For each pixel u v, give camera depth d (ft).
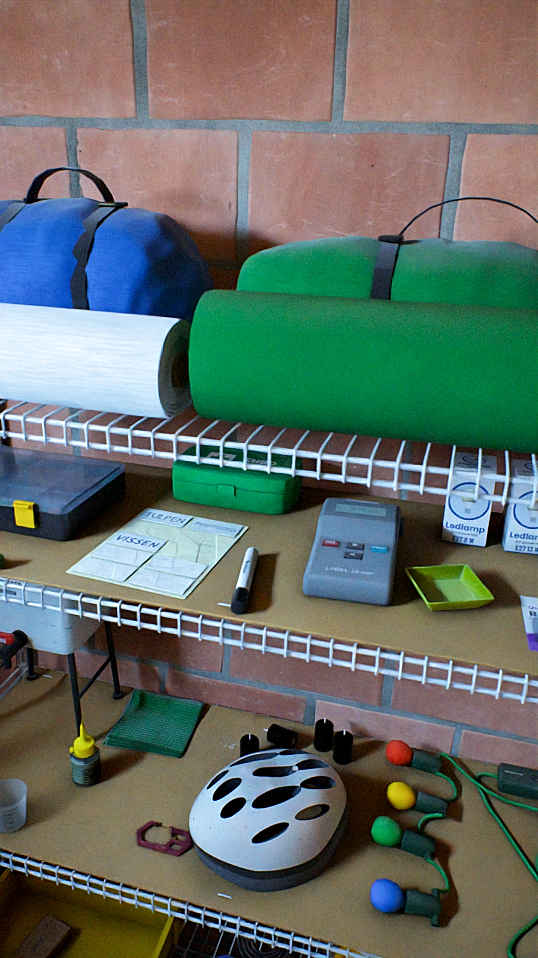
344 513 3.296
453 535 3.437
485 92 3.197
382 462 2.403
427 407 2.392
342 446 3.981
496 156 3.277
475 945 3.332
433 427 2.444
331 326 2.431
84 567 3.115
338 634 2.731
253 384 2.500
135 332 2.577
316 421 2.554
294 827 3.523
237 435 4.127
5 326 2.695
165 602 2.899
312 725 4.742
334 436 3.972
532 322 2.342
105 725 4.582
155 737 4.458
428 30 3.171
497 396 2.319
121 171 3.755
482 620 2.849
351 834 3.876
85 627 4.244
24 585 3.023
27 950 4.419
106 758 4.325
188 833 3.830
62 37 3.591
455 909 3.494
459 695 4.355
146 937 4.616
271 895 3.533
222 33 3.394
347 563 3.012
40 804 3.997
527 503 2.319
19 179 3.921
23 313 2.724
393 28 3.204
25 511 3.301
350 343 2.402
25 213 3.209
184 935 5.888
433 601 2.933
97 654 5.023
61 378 2.647
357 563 3.014
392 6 3.175
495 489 3.835
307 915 3.443
